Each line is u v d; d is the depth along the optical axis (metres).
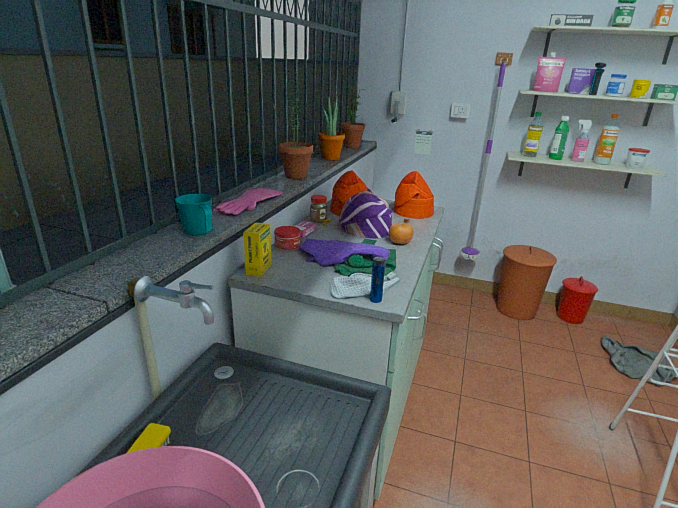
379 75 2.706
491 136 2.517
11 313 0.830
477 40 2.454
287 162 1.831
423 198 1.823
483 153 2.682
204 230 1.240
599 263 2.704
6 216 3.705
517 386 2.131
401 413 1.749
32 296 0.891
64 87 4.014
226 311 1.374
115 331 0.930
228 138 6.779
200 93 5.936
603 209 2.577
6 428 0.723
